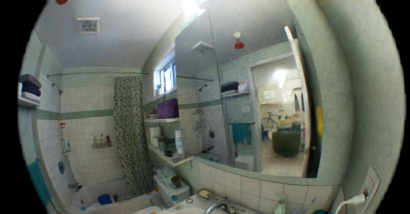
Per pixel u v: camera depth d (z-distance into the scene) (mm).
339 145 201
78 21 307
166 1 617
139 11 625
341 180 165
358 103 136
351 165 137
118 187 1137
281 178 349
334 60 203
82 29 428
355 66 123
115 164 1263
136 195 1009
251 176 447
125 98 1124
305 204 248
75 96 888
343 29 117
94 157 1022
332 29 177
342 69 186
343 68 183
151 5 610
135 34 899
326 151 236
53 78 426
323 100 250
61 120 657
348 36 108
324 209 175
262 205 389
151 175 1209
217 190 598
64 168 432
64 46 398
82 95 988
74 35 408
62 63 566
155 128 1012
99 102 1214
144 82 1564
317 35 227
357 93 137
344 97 192
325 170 227
